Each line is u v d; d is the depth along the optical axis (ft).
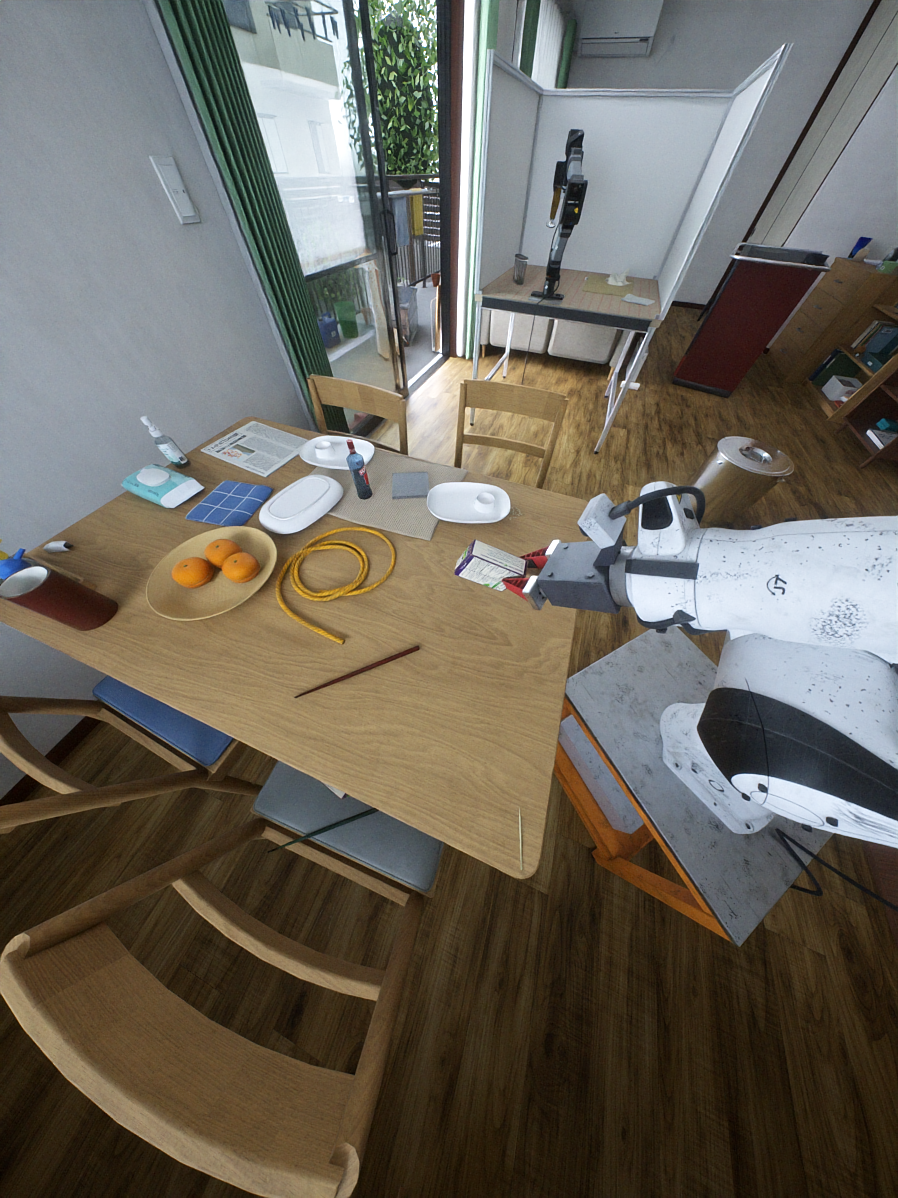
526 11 7.135
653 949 2.629
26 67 1.999
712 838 1.717
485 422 7.842
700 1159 2.077
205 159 2.840
